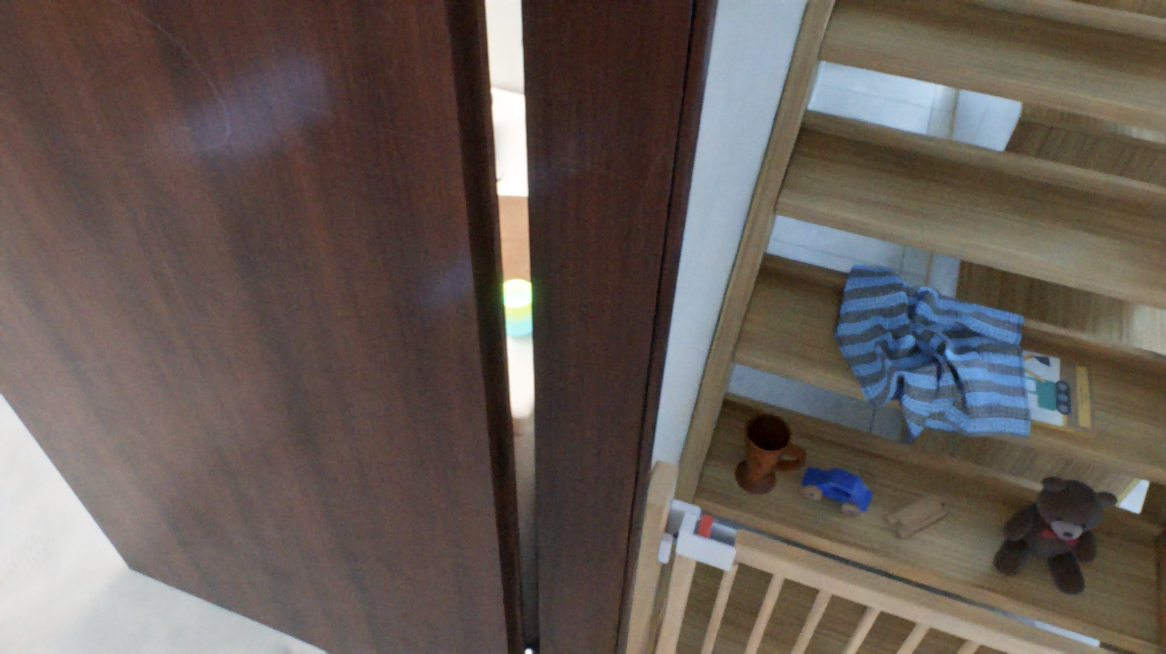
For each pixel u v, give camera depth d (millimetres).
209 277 1080
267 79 811
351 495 1367
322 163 863
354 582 1619
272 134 860
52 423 1608
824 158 1824
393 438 1195
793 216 1763
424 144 795
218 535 1704
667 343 946
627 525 1187
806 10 1701
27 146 1027
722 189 1180
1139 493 2276
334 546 1534
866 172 1800
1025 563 1719
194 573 1922
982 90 1693
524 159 1703
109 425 1518
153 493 1671
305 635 1945
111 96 909
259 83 818
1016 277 2168
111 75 887
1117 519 1757
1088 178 1755
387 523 1391
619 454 1076
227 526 1653
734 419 1903
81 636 1990
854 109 3215
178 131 909
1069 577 1654
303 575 1689
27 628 1999
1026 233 1701
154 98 887
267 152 881
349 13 725
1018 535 1668
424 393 1087
